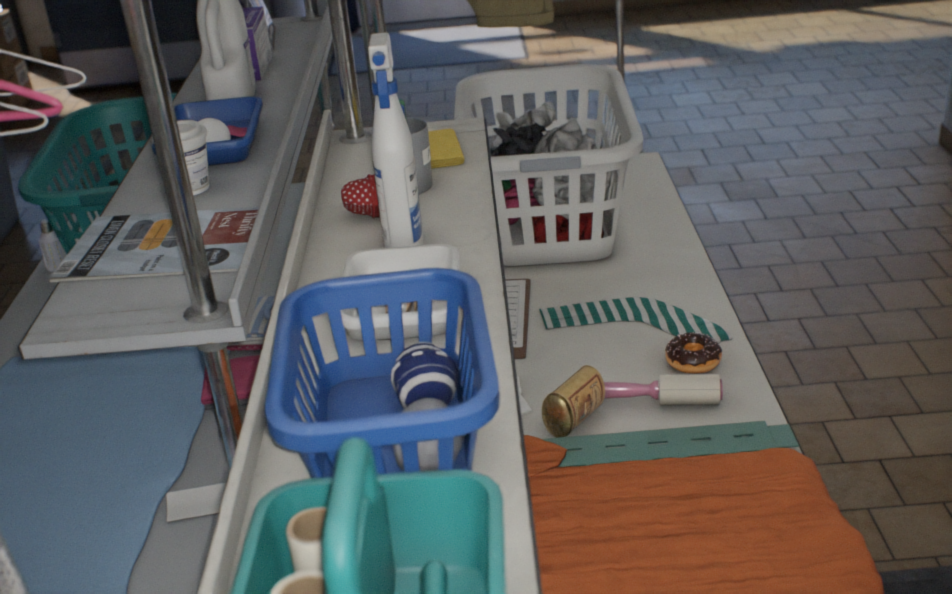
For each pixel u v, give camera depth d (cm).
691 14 734.9
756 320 390.7
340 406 122.8
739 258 432.0
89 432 201.5
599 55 673.4
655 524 163.7
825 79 603.0
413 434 100.2
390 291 125.0
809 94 584.7
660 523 163.8
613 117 259.9
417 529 97.4
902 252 425.4
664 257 243.5
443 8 764.3
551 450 181.2
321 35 244.7
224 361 148.5
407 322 132.8
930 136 522.2
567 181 242.3
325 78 280.0
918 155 504.1
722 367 204.0
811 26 689.7
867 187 478.9
